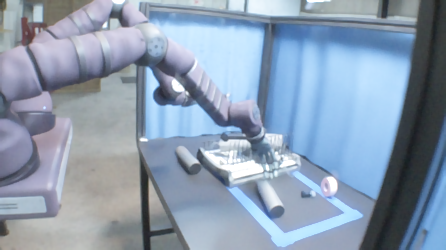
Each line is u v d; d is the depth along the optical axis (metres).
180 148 1.232
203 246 0.727
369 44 0.985
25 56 0.431
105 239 1.693
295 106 1.396
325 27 1.193
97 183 2.336
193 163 1.103
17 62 0.421
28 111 0.698
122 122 3.927
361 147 1.045
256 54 1.555
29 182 0.482
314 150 1.292
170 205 0.900
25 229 1.634
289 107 1.458
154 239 1.757
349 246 0.741
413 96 0.195
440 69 0.172
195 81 0.725
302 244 0.752
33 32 4.044
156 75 0.947
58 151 0.628
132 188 2.329
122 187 2.326
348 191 1.052
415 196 0.193
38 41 0.743
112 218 1.911
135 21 0.913
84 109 4.370
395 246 0.207
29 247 1.490
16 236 1.552
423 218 0.208
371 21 0.910
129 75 7.755
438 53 0.180
